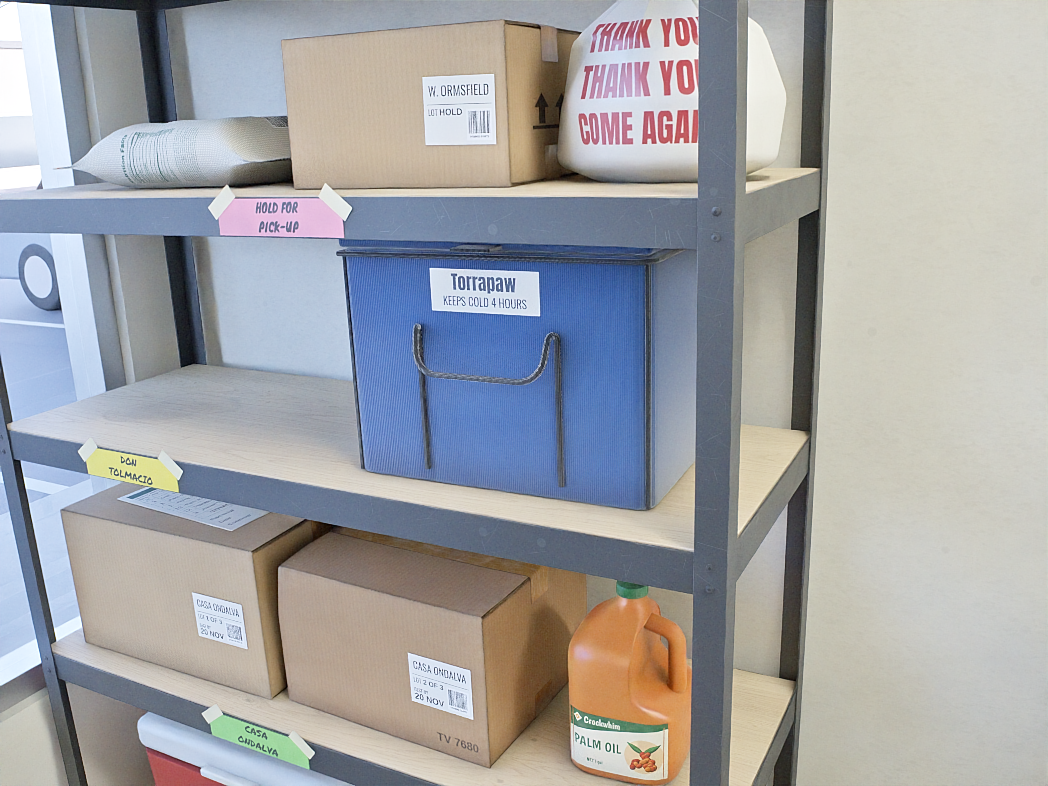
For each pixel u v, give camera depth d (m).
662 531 1.052
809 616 1.466
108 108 1.709
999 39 1.149
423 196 1.044
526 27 1.086
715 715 1.039
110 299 1.787
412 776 1.289
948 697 1.397
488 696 1.267
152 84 1.732
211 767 1.542
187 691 1.499
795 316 1.324
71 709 1.760
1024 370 1.235
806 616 1.434
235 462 1.320
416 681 1.317
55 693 1.647
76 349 1.807
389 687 1.348
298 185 1.201
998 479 1.286
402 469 1.234
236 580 1.429
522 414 1.136
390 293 1.171
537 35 1.113
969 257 1.231
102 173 1.377
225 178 1.292
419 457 1.218
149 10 1.703
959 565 1.340
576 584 1.468
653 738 1.222
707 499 0.976
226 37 1.688
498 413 1.150
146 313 1.835
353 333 1.214
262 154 1.278
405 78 1.101
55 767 1.737
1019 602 1.314
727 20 0.844
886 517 1.371
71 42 1.654
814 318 1.312
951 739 1.411
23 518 1.549
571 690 1.260
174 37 1.743
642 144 1.035
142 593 1.540
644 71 1.014
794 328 1.362
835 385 1.356
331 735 1.380
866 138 1.251
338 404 1.573
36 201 1.335
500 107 1.063
